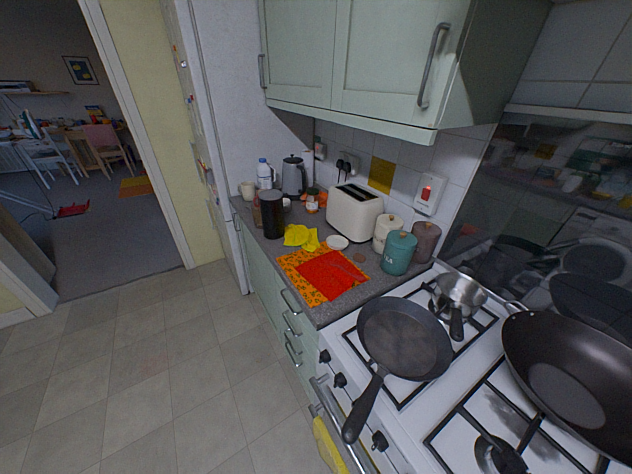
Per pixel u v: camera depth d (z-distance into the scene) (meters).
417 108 0.516
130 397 1.269
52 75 3.648
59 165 3.828
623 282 0.527
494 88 0.542
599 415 0.481
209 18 0.933
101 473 1.023
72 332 1.576
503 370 0.596
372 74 0.601
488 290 0.744
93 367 1.393
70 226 2.660
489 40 0.452
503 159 0.655
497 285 0.765
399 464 0.488
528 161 0.610
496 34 0.454
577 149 0.530
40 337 1.539
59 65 3.635
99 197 3.303
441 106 0.478
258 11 1.003
